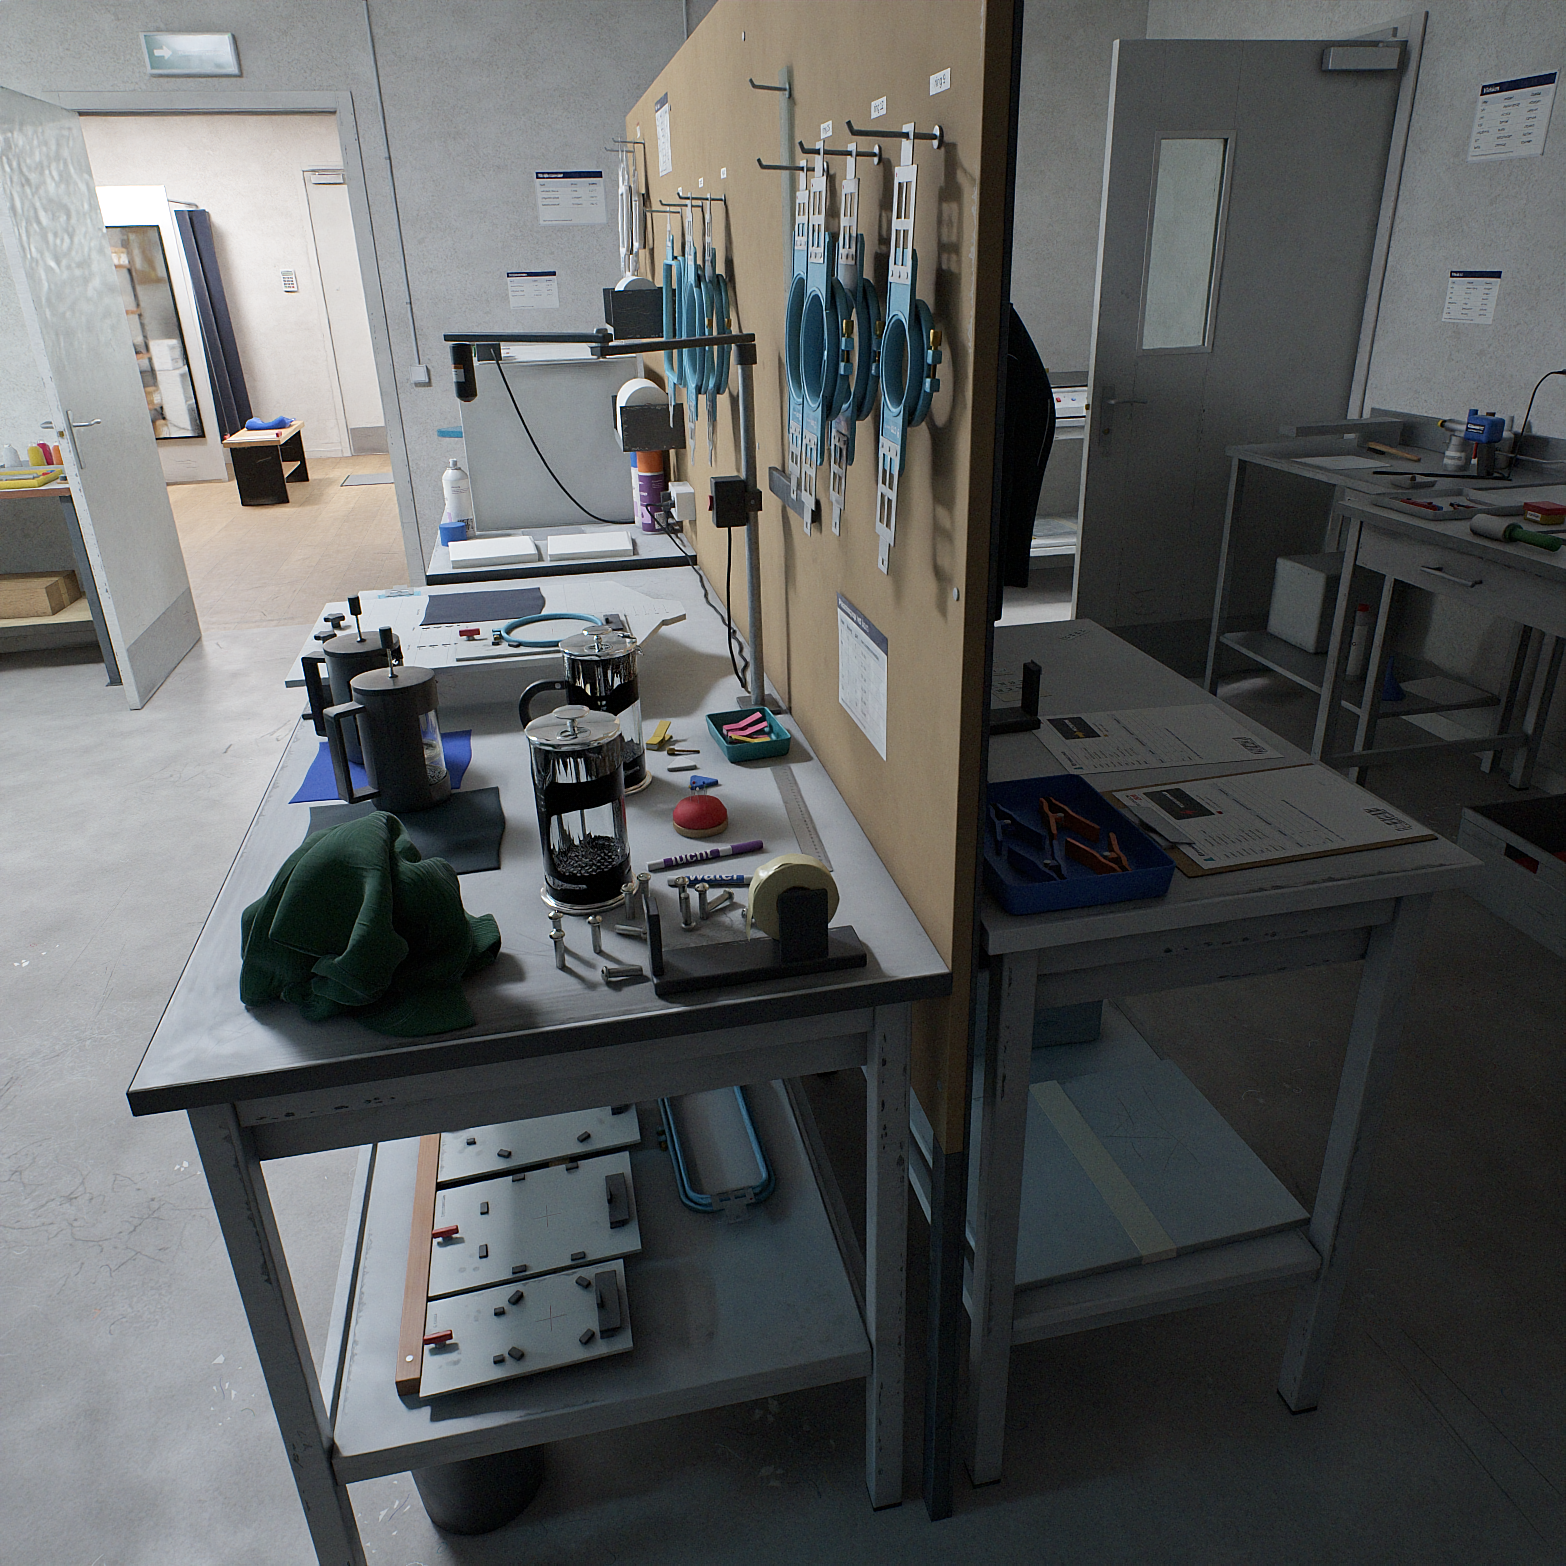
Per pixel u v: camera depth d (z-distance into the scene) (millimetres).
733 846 1444
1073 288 5620
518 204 4989
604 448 3114
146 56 4487
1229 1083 2346
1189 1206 1627
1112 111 3664
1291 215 3897
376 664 1674
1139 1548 1514
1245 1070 2382
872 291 1158
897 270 1026
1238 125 3749
